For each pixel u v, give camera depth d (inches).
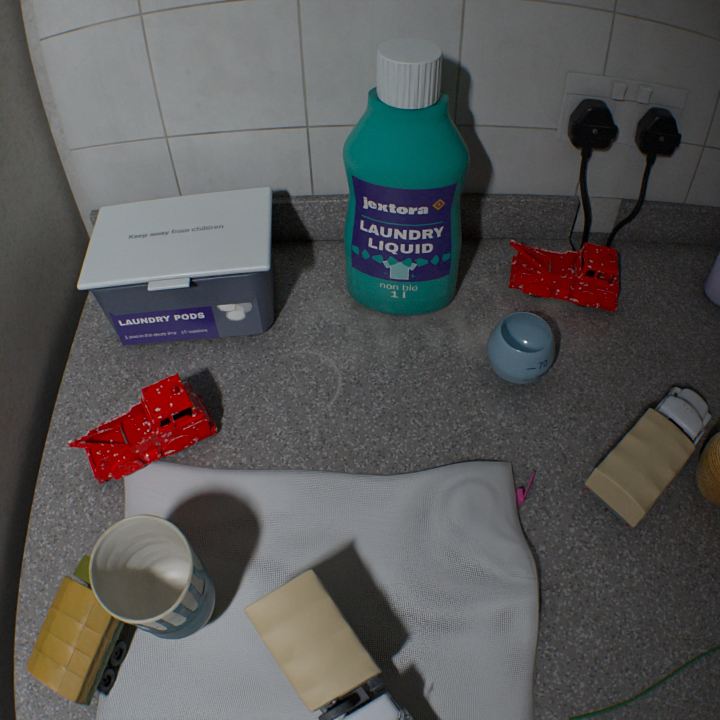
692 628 17.81
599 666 17.42
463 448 22.38
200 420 21.57
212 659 17.83
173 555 18.30
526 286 26.05
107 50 20.59
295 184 26.64
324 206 27.14
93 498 21.15
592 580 19.25
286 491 21.40
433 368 24.48
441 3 19.93
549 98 23.13
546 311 26.18
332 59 21.84
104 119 23.21
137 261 22.28
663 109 22.72
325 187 26.83
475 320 25.90
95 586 15.28
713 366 24.36
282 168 25.93
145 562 18.01
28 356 22.69
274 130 24.36
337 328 25.70
